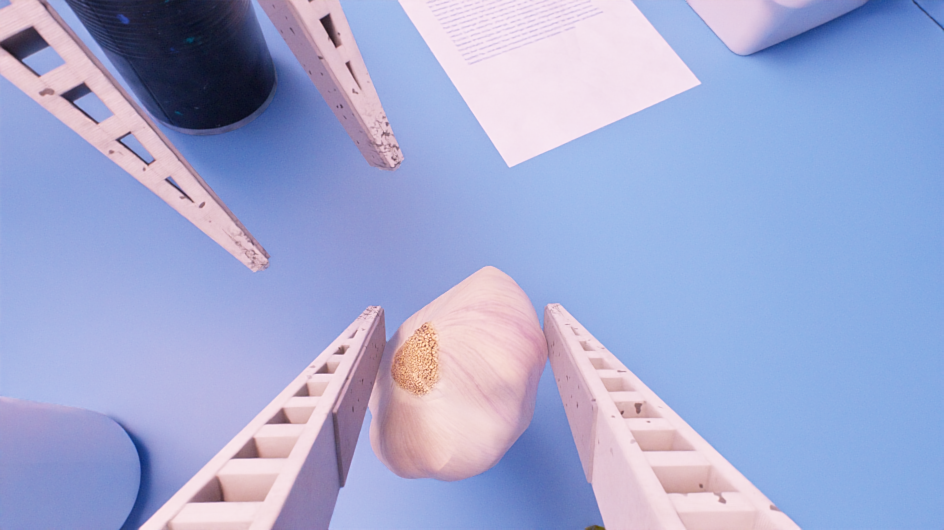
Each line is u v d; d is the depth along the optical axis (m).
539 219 0.368
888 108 0.462
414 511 0.284
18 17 0.080
